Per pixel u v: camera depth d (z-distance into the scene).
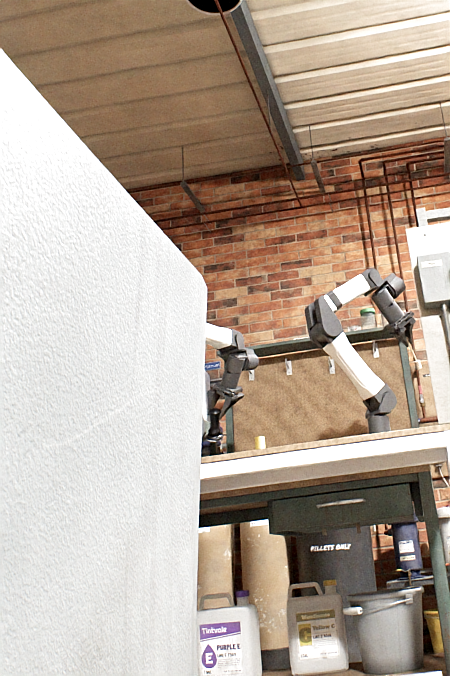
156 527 0.180
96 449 0.153
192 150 5.326
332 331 1.957
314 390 2.795
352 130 5.302
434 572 1.994
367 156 5.552
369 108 5.068
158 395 0.191
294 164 5.322
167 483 0.191
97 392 0.156
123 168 5.460
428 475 2.105
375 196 5.390
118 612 0.152
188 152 5.346
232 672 2.037
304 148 5.507
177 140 5.187
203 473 1.806
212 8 3.513
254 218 5.464
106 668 0.142
